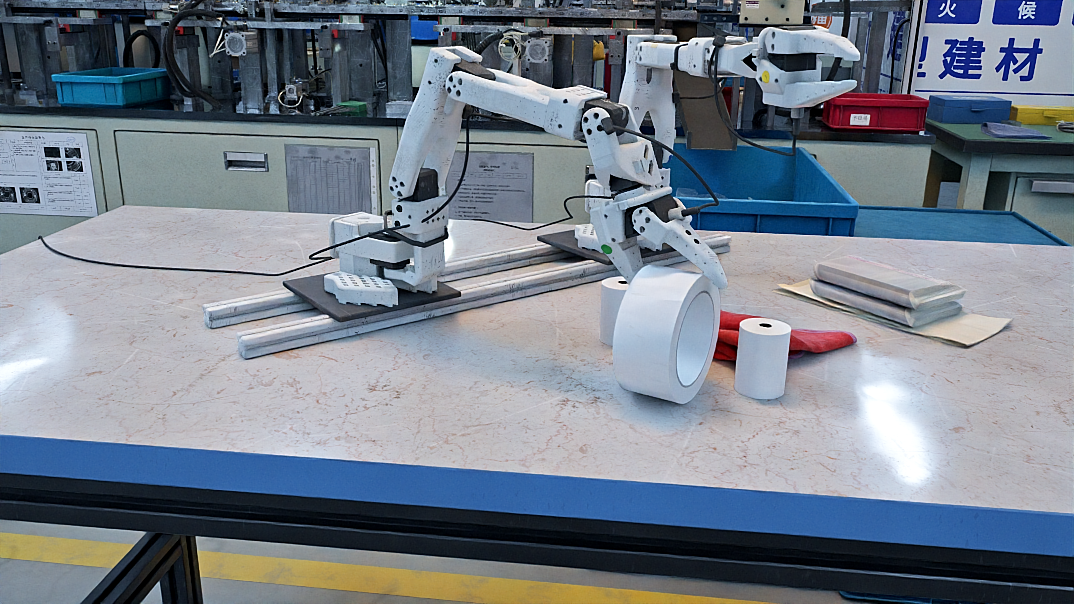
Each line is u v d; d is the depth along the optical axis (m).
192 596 1.552
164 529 0.695
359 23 2.262
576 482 0.629
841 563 0.643
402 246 0.890
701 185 2.100
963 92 2.392
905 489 0.618
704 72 0.869
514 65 2.639
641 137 0.697
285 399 0.739
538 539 0.666
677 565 0.651
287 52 2.445
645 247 1.101
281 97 2.489
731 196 2.099
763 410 0.732
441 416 0.713
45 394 0.741
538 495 0.635
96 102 2.279
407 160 0.825
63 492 0.709
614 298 0.847
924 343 0.881
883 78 2.653
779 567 0.642
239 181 2.288
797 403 0.746
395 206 0.854
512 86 0.764
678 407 0.735
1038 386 0.786
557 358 0.830
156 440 0.668
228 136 2.255
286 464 0.652
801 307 0.978
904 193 2.090
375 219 0.914
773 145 2.094
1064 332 0.916
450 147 0.859
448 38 2.175
